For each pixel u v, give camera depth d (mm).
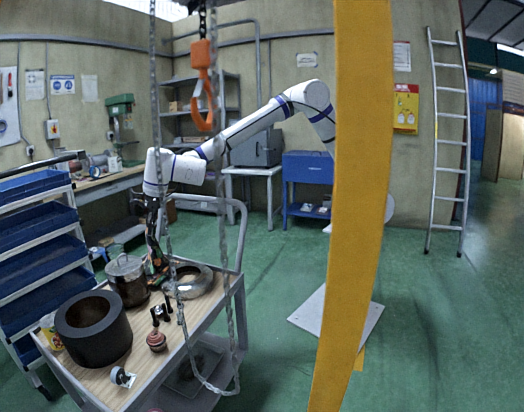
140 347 704
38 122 1884
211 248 2672
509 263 1890
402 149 2719
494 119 4934
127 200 3118
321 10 2584
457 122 2360
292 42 2841
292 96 1026
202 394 953
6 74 1433
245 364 1316
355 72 345
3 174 693
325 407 573
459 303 1566
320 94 932
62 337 560
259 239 2849
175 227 3214
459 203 3703
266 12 2830
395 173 2829
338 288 458
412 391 1011
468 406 800
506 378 835
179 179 945
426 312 1557
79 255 1121
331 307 476
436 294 1719
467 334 1268
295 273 2193
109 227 2739
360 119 363
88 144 2485
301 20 2712
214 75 386
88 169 2214
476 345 1158
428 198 2738
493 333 1193
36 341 618
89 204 2580
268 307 1789
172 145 3411
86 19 2088
